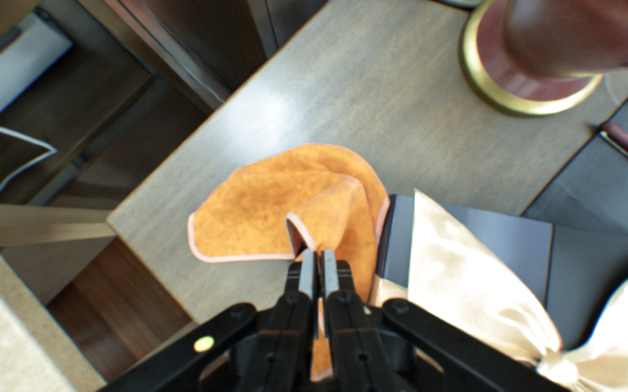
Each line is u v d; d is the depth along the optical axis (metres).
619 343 0.169
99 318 0.897
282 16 0.306
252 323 0.091
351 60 0.246
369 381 0.061
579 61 0.165
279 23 0.311
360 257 0.203
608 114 0.231
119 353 0.882
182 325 0.884
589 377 0.164
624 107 0.230
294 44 0.250
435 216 0.186
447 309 0.177
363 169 0.209
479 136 0.233
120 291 0.905
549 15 0.153
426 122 0.237
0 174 0.549
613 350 0.171
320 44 0.249
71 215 0.440
